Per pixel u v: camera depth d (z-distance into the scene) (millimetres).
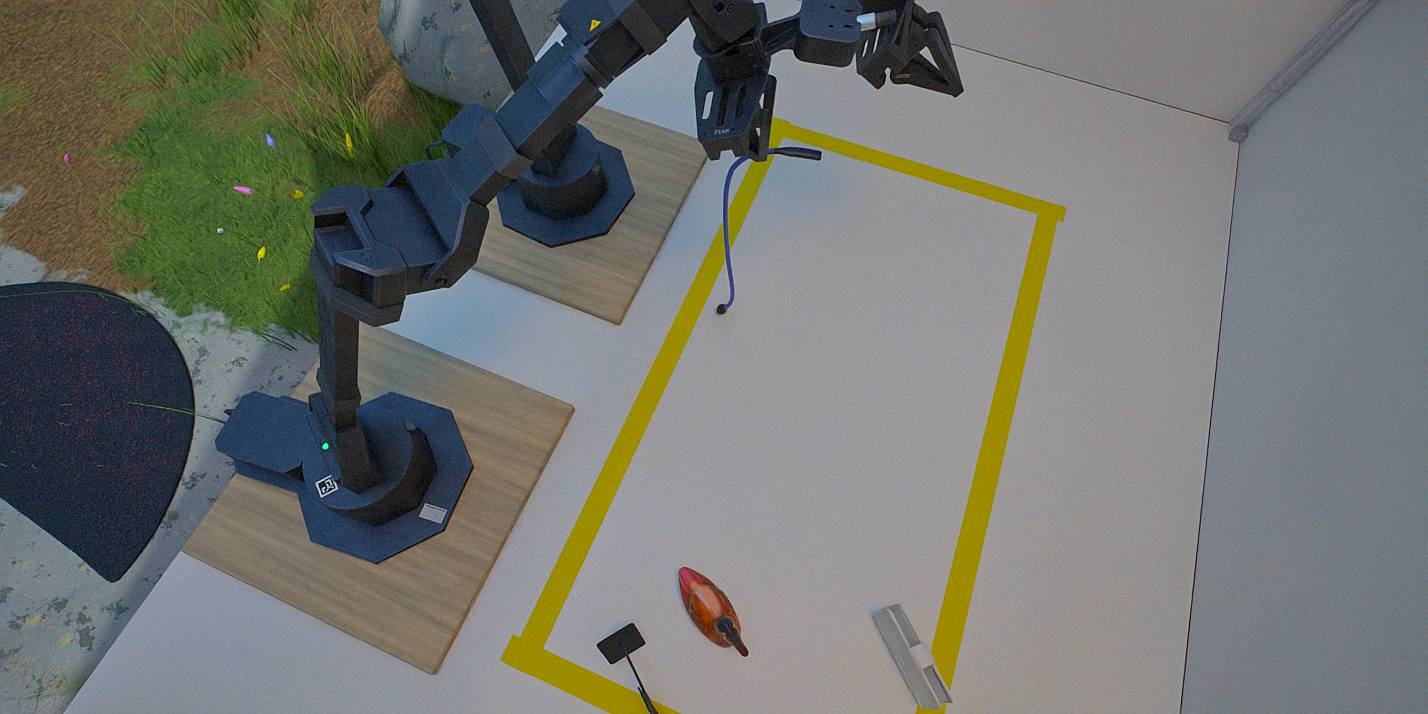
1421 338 640
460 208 522
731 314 970
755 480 869
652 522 846
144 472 1718
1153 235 1032
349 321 563
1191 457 886
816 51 517
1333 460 686
